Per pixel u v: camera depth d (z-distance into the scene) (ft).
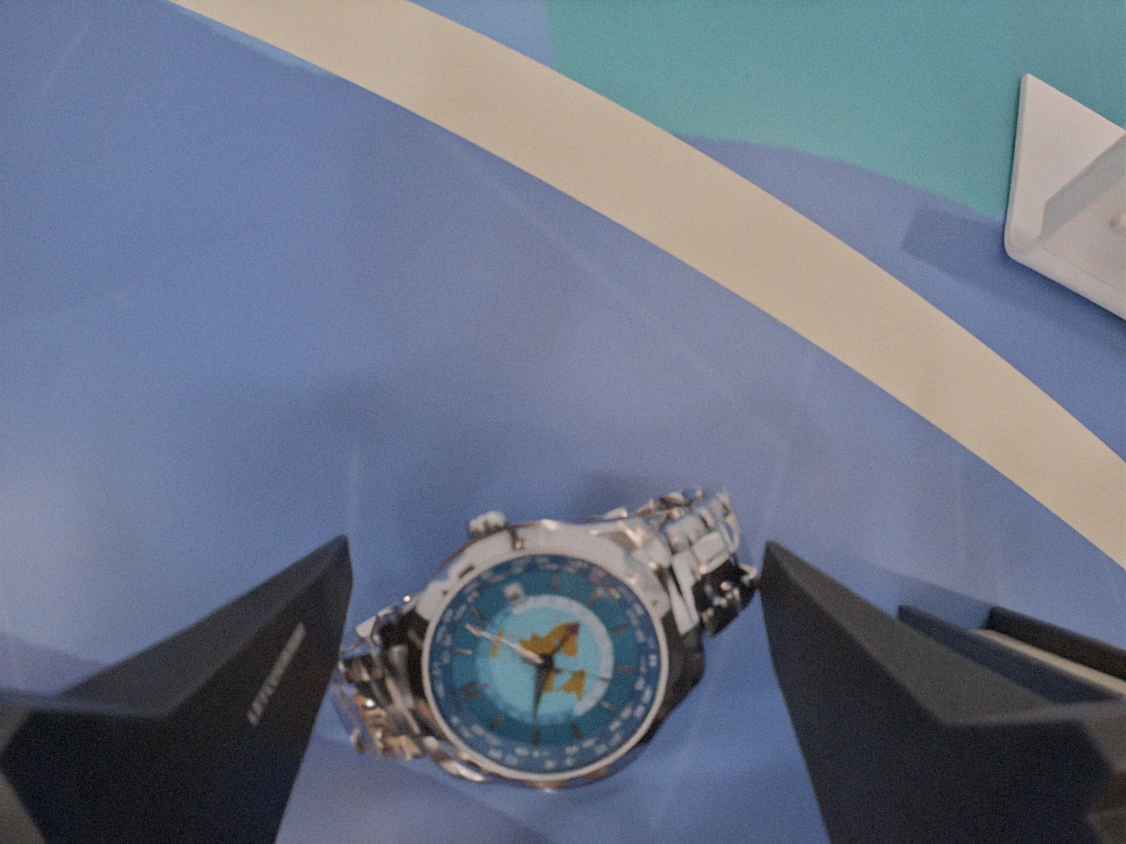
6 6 0.535
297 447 0.557
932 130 0.594
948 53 0.597
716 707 0.579
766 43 0.584
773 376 0.582
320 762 0.557
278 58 0.555
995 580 0.597
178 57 0.549
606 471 0.573
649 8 0.577
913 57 0.594
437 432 0.564
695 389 0.578
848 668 0.299
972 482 0.595
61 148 0.541
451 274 0.565
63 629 0.541
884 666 0.270
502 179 0.568
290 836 0.554
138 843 0.201
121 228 0.546
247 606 0.312
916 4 0.595
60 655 0.541
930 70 0.595
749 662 0.581
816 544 0.584
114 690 0.234
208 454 0.552
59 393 0.542
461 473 0.566
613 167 0.573
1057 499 0.601
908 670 0.265
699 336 0.578
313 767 0.556
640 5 0.576
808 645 0.338
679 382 0.577
